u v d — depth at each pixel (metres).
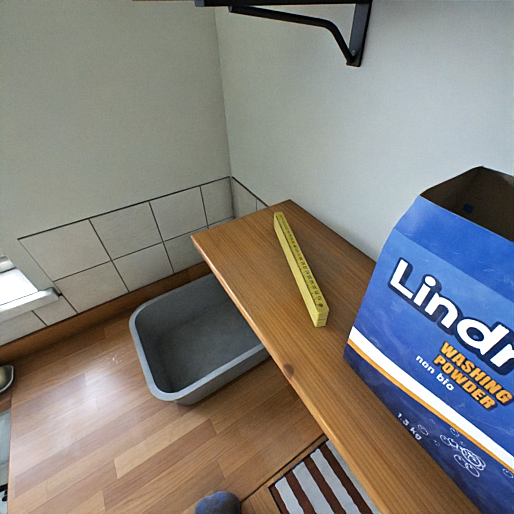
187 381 0.745
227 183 0.857
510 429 0.182
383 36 0.321
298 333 0.368
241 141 0.717
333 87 0.408
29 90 0.510
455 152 0.303
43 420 0.682
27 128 0.538
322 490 0.576
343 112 0.409
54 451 0.634
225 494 0.543
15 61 0.480
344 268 0.457
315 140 0.482
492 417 0.190
